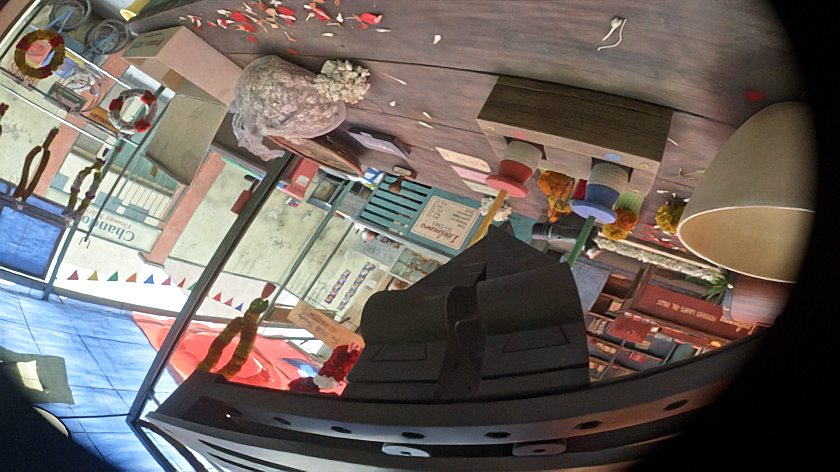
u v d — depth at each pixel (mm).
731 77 177
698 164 299
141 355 2016
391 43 391
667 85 233
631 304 2281
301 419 60
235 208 1235
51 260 1952
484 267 98
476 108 455
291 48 519
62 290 2070
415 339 73
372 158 1027
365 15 350
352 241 6865
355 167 958
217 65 682
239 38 560
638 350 3755
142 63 812
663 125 252
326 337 3280
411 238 3461
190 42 621
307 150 1188
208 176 5333
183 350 2429
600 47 238
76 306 2121
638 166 267
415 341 73
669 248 582
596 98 294
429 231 3415
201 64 656
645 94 260
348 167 1141
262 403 65
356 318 4694
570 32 244
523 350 59
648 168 260
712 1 136
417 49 380
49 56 2677
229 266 6119
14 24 1202
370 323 78
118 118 1790
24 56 1253
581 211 295
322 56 509
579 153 304
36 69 1339
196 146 756
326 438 72
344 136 921
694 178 326
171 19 590
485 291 71
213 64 675
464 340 102
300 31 451
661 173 361
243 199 1241
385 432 53
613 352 3793
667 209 392
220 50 663
